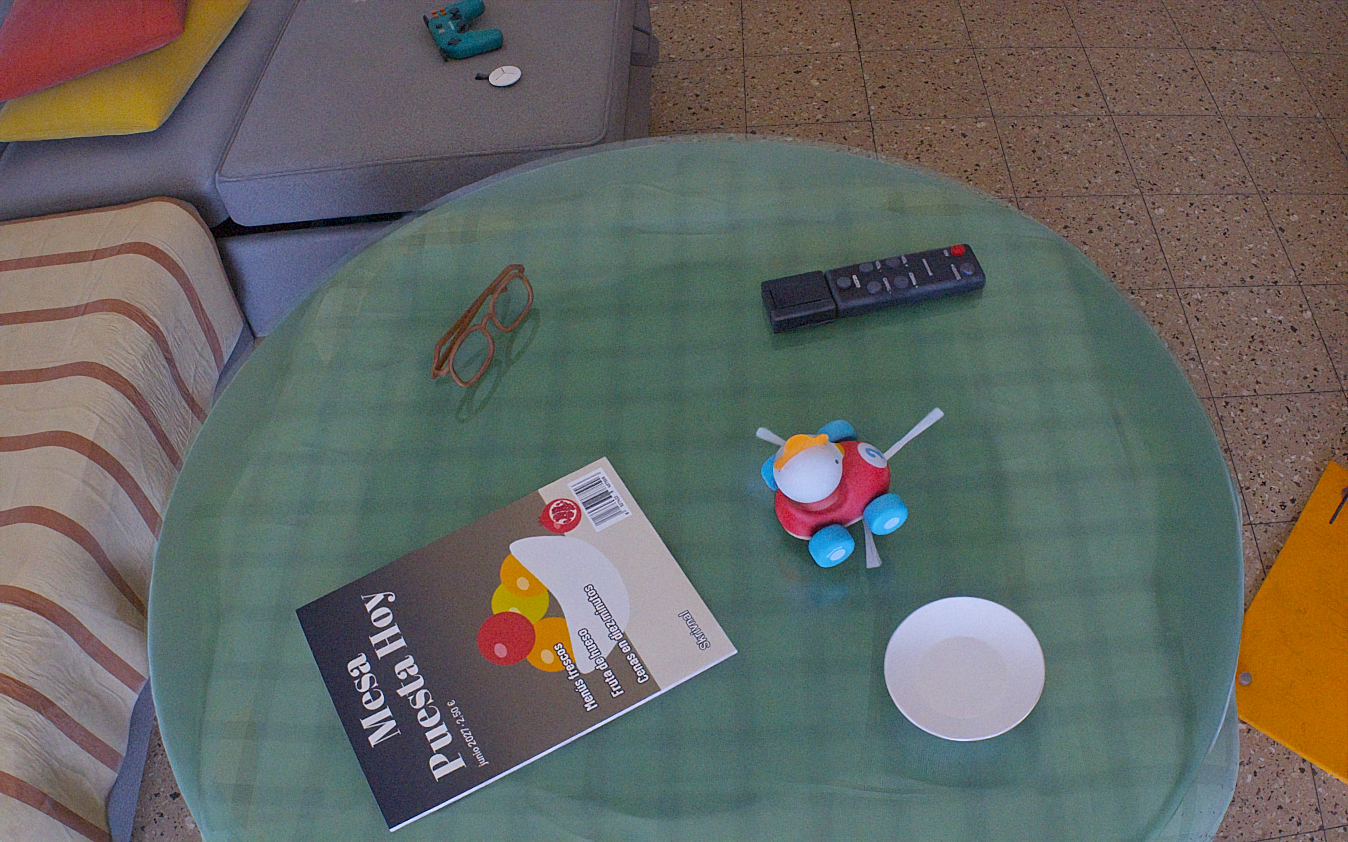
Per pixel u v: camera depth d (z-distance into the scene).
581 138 1.678
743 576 0.859
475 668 0.815
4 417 1.399
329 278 1.103
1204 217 2.089
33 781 1.136
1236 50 2.424
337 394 0.997
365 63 1.836
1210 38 2.456
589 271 1.068
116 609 1.370
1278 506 1.685
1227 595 0.815
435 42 1.863
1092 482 0.881
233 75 1.870
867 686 0.795
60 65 1.657
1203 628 0.801
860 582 0.847
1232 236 2.053
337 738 0.797
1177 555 0.840
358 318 1.050
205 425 0.999
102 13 1.655
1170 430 0.913
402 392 0.996
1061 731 0.758
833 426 0.859
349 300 1.064
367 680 0.814
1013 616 0.786
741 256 1.065
